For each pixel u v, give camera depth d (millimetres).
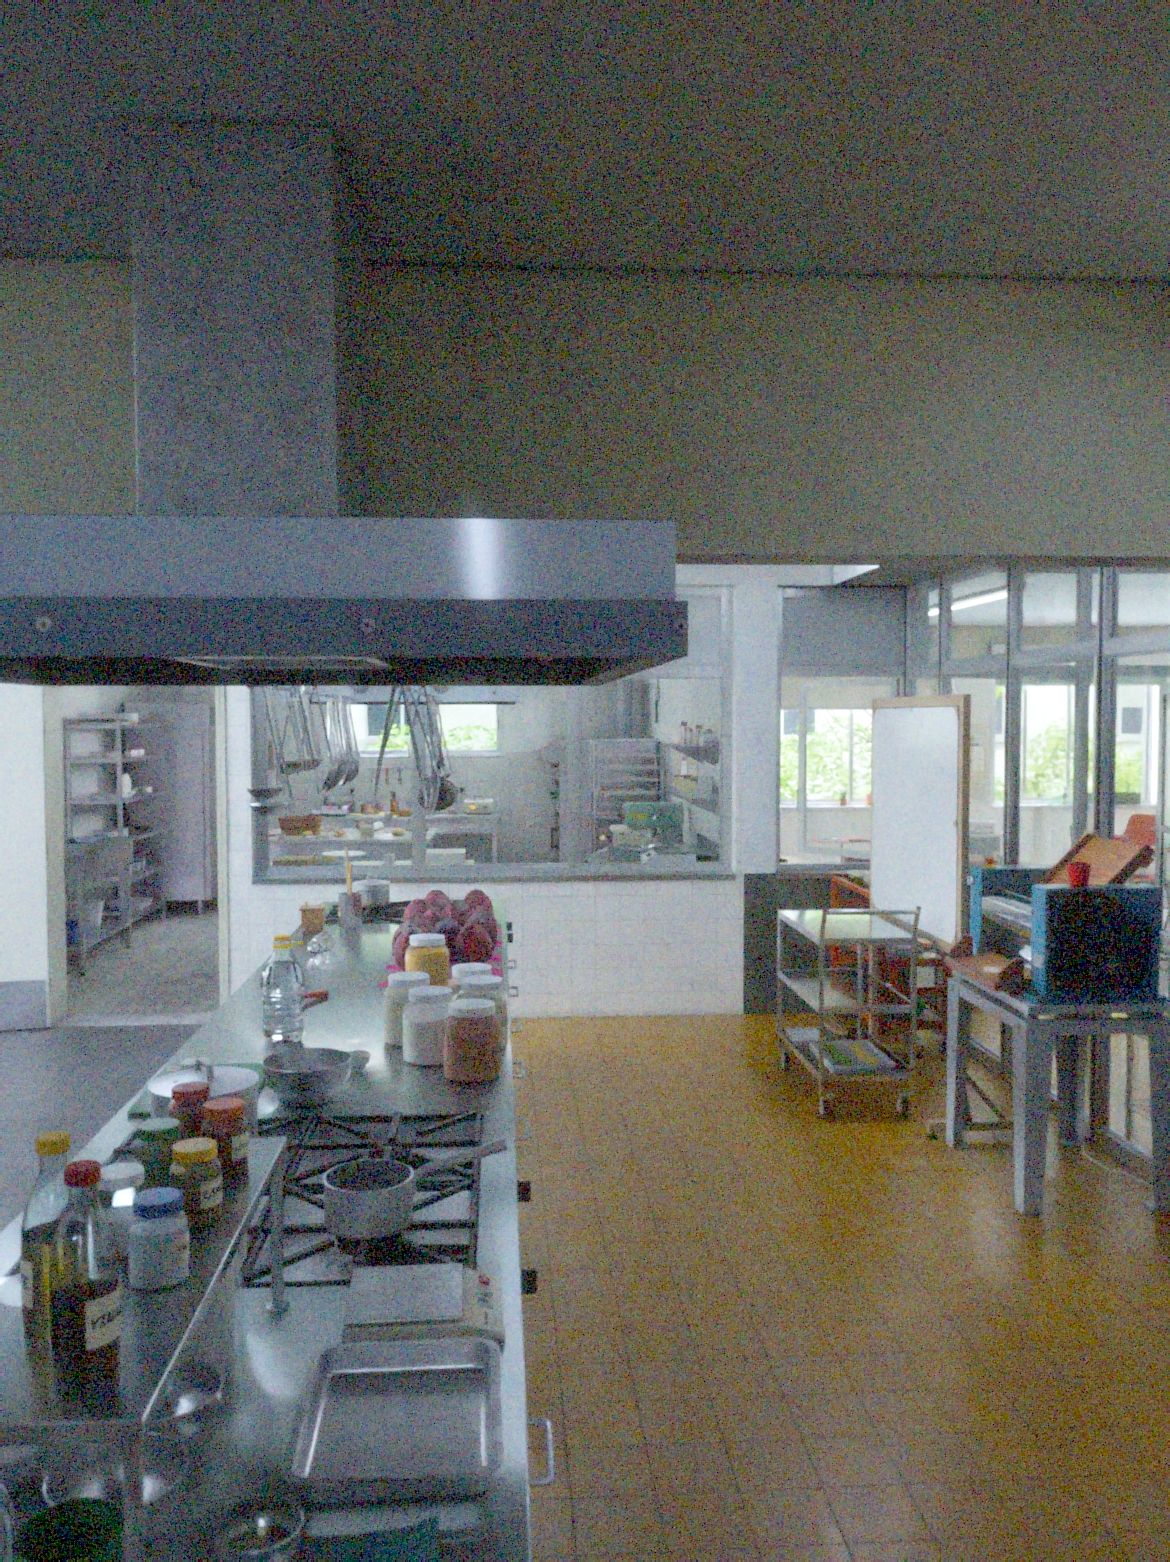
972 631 12948
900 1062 5765
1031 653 5910
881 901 6391
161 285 2044
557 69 1872
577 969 7559
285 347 2061
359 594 1641
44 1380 1226
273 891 7418
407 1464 1529
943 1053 6729
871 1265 4116
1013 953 4964
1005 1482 2943
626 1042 6972
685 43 1801
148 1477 1465
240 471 2065
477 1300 1900
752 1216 4524
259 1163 1826
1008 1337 3634
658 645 1662
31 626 1608
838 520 2756
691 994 7612
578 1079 6255
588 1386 3371
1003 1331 3670
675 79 1902
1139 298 2778
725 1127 5513
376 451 2683
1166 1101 4538
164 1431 1505
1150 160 2180
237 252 2049
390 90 1933
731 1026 7332
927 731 5694
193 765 11551
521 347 2693
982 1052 6533
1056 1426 3176
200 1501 1461
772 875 7613
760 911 7618
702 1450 3075
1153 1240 4309
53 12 1719
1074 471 2786
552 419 2705
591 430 2711
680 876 7557
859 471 2754
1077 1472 2982
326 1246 2152
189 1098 1851
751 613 7533
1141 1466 3005
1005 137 2093
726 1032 7191
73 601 1610
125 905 9874
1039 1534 2755
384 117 2020
